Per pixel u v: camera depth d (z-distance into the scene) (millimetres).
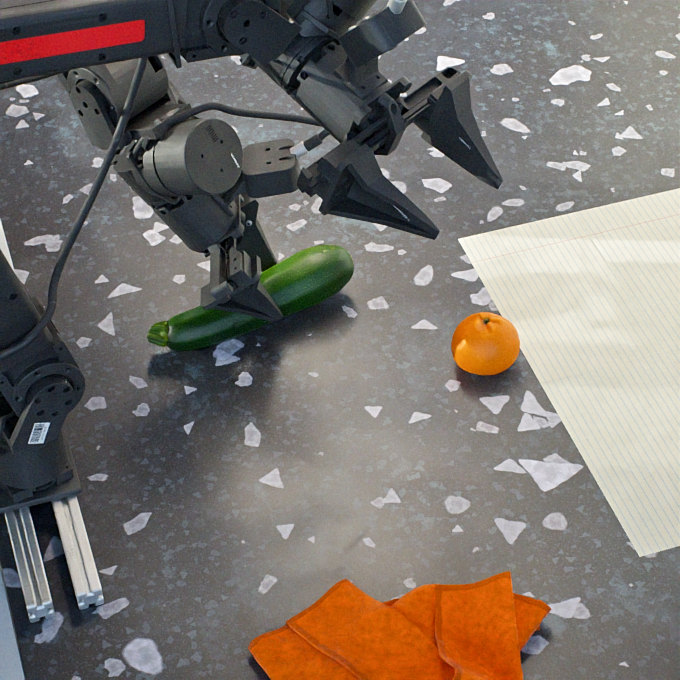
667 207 1667
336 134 1230
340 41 1177
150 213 1679
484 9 1925
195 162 1375
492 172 1236
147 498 1413
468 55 1861
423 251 1629
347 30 1240
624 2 1928
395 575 1349
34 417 1314
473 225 1654
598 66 1840
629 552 1360
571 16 1911
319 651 1284
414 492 1411
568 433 1455
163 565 1362
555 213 1665
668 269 1602
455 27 1900
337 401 1488
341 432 1461
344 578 1348
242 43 1188
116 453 1450
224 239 1476
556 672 1280
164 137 1393
